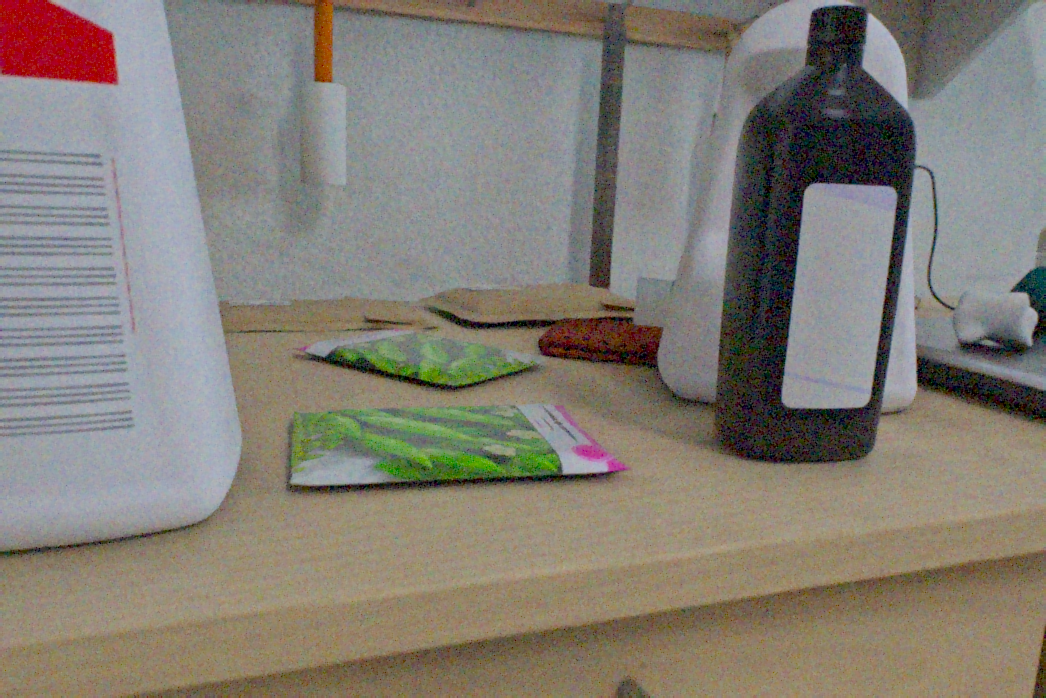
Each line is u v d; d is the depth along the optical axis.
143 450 0.328
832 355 0.455
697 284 0.580
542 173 1.049
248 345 0.715
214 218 0.925
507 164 1.031
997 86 1.281
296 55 0.923
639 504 0.400
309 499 0.387
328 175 0.888
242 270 0.946
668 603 0.352
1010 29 1.268
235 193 0.928
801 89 0.440
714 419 0.507
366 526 0.361
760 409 0.461
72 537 0.322
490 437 0.452
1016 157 1.322
